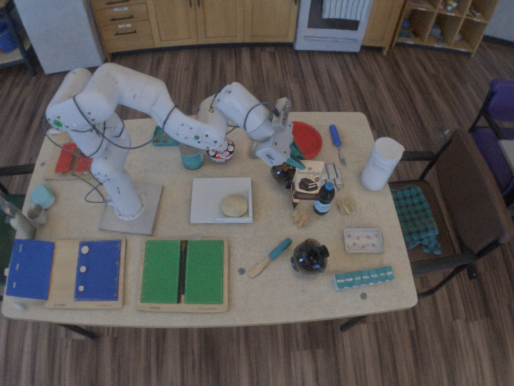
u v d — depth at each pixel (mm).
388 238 1225
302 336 1734
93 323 1036
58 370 1565
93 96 663
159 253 1160
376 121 2545
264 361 1663
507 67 3153
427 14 2857
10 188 2162
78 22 2378
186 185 1325
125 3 2407
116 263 1132
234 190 1301
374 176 1257
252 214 1267
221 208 1250
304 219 1239
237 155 1404
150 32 2682
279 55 2933
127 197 1134
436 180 2275
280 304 1097
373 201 1306
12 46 2642
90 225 1224
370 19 2676
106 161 979
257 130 797
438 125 2562
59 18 2308
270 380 1611
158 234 1215
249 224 1246
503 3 2903
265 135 815
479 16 2765
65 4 2212
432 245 1495
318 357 1675
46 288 1064
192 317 1067
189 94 2643
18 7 2123
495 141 1873
